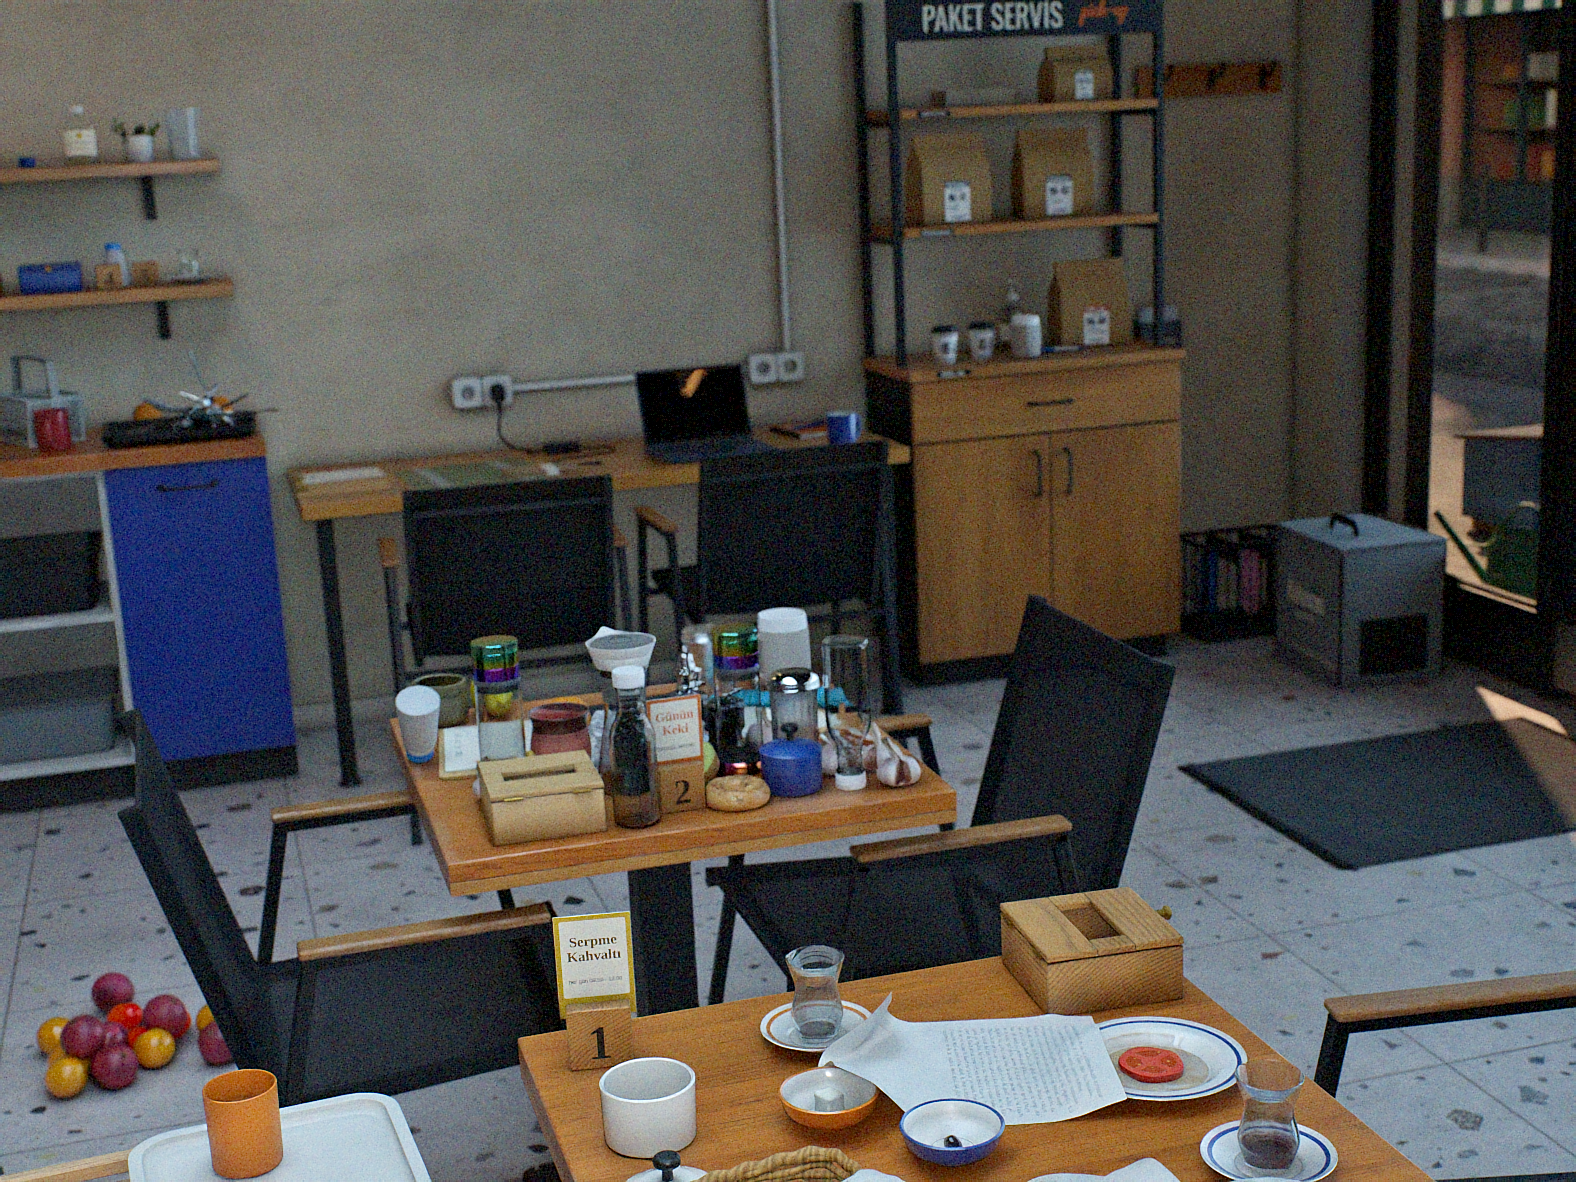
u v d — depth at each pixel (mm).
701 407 5573
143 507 5007
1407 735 5210
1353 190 6039
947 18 5514
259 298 5437
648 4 5572
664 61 5617
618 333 5740
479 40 5462
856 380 5975
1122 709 2981
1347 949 3954
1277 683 5736
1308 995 3763
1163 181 5799
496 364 5658
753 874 3245
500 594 4716
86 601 5098
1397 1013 2230
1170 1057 1907
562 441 5619
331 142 5406
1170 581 5963
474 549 4648
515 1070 3610
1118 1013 2032
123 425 5236
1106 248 6118
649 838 2598
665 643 5974
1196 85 6069
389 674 5754
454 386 5592
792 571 5033
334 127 5401
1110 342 5951
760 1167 1655
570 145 5591
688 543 5930
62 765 5102
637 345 5763
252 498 5079
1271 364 6362
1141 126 6068
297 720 5698
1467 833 4516
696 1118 1825
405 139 5460
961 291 6012
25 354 5296
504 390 5611
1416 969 3851
